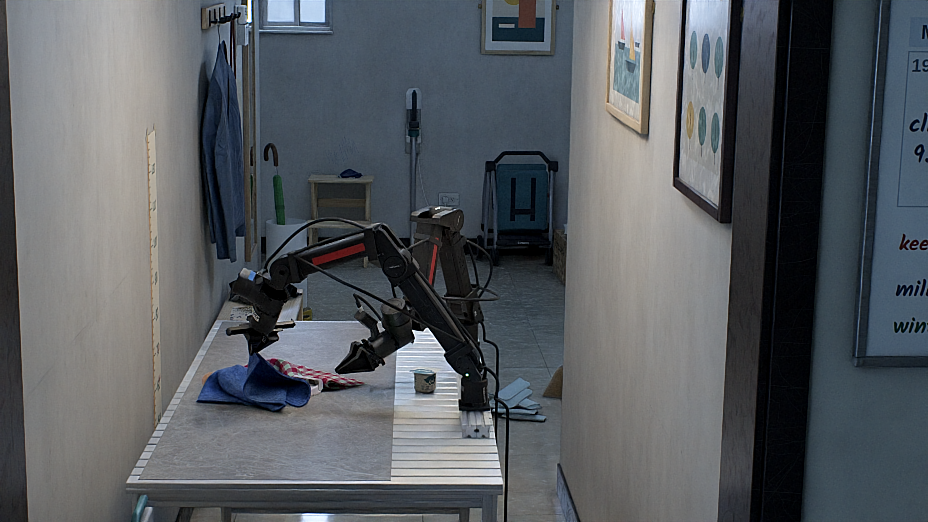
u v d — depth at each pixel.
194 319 4.937
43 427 2.737
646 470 3.426
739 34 2.543
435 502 2.970
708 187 2.736
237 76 6.359
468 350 3.304
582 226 4.537
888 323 1.724
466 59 8.962
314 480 2.962
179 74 4.542
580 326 4.571
